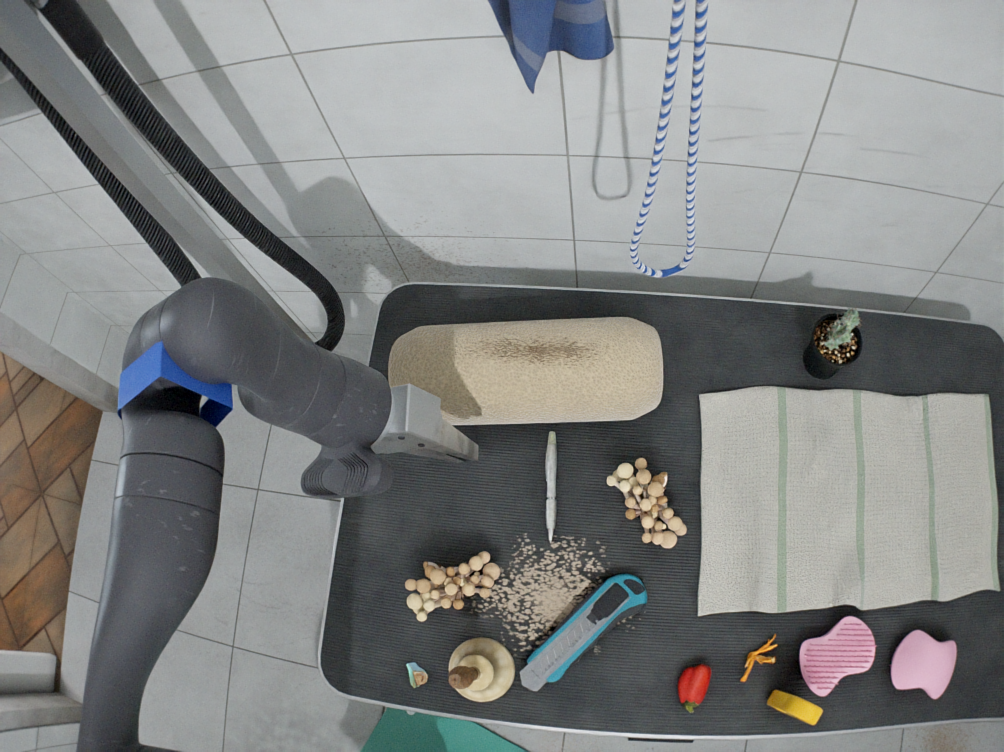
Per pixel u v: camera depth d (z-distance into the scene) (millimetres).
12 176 899
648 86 662
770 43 565
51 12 465
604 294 921
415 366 781
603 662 748
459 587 783
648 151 767
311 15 606
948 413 775
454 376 774
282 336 443
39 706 1227
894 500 753
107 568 321
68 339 1400
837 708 674
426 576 745
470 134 781
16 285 1196
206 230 545
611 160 794
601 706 728
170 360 380
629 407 766
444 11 595
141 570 318
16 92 694
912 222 781
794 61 579
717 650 731
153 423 355
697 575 769
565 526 815
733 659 724
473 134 780
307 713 1341
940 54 503
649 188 394
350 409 498
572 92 690
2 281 1148
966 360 803
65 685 1421
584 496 825
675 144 746
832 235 857
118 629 302
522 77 677
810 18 519
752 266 975
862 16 495
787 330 863
